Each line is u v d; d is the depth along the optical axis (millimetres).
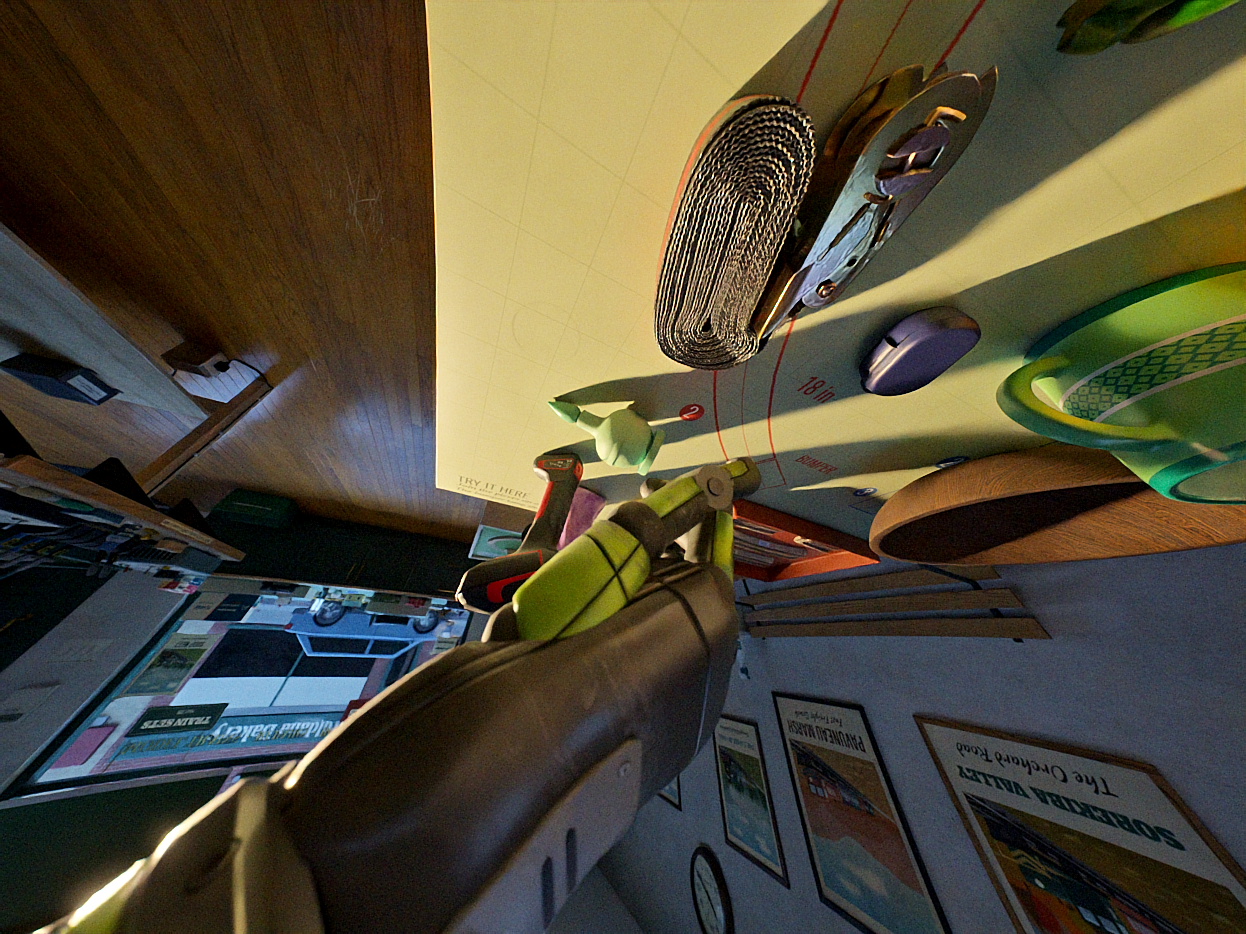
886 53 137
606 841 69
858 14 130
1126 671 1145
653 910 2490
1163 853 1056
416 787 51
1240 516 299
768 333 195
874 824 1537
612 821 68
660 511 99
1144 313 197
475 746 54
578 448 388
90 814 2029
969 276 201
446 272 220
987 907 1265
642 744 69
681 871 2357
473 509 2765
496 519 1748
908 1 128
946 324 200
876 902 1488
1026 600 1330
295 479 2486
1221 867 1005
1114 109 150
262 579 2738
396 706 60
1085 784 1155
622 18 133
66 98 831
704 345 221
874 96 142
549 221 190
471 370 293
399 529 3365
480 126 160
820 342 243
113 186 961
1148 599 1146
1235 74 145
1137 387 191
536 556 307
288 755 2775
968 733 1364
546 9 132
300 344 1360
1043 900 1181
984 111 124
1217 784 1024
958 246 189
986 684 1358
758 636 2228
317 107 774
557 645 69
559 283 220
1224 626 1058
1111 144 158
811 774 1789
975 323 200
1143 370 190
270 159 861
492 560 313
